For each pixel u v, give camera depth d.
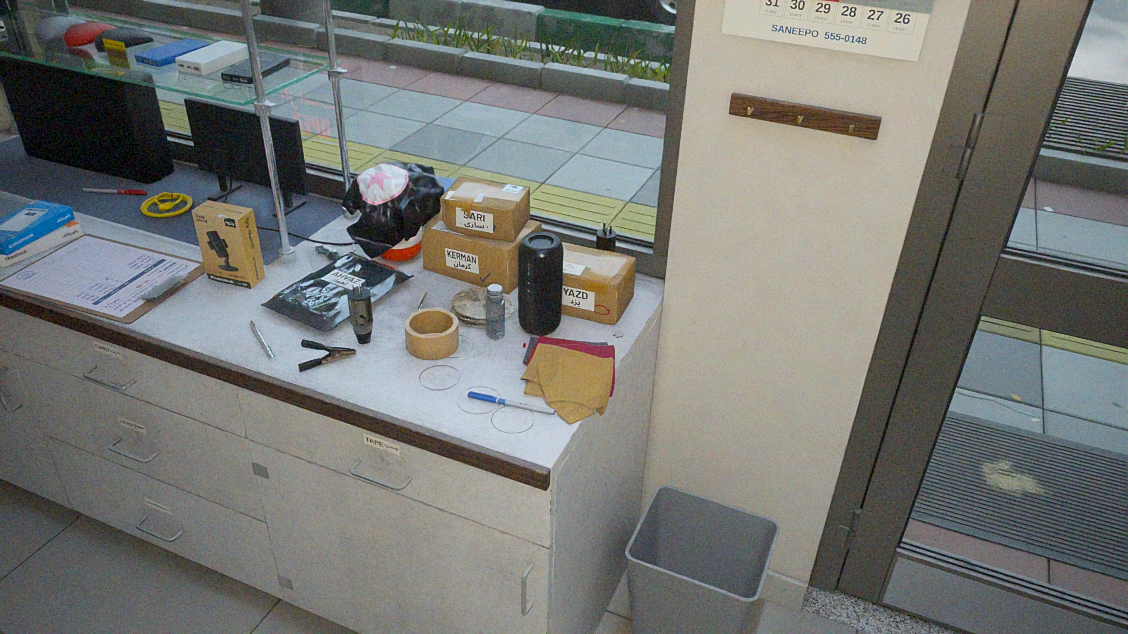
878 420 1.721
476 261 1.683
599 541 1.715
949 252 1.503
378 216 1.687
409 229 1.702
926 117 1.333
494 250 1.651
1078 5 1.248
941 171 1.433
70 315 1.588
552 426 1.373
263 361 1.490
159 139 2.030
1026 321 1.509
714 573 1.911
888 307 1.591
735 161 1.495
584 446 1.436
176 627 1.879
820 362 1.626
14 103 2.068
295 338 1.549
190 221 1.900
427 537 1.518
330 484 1.557
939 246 1.497
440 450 1.353
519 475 1.308
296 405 1.446
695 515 1.862
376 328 1.583
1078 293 1.450
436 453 1.361
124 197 1.986
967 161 1.401
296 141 1.839
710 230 1.581
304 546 1.699
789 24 1.341
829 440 1.707
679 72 1.528
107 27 1.850
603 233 1.703
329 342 1.542
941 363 1.613
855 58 1.332
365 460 1.480
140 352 1.554
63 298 1.626
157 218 1.907
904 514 1.818
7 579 1.970
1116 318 1.445
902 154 1.376
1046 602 1.785
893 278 1.487
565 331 1.594
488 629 1.585
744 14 1.361
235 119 1.877
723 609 1.665
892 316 1.597
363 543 1.610
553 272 1.503
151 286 1.670
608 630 1.907
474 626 1.599
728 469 1.849
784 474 1.795
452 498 1.436
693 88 1.460
